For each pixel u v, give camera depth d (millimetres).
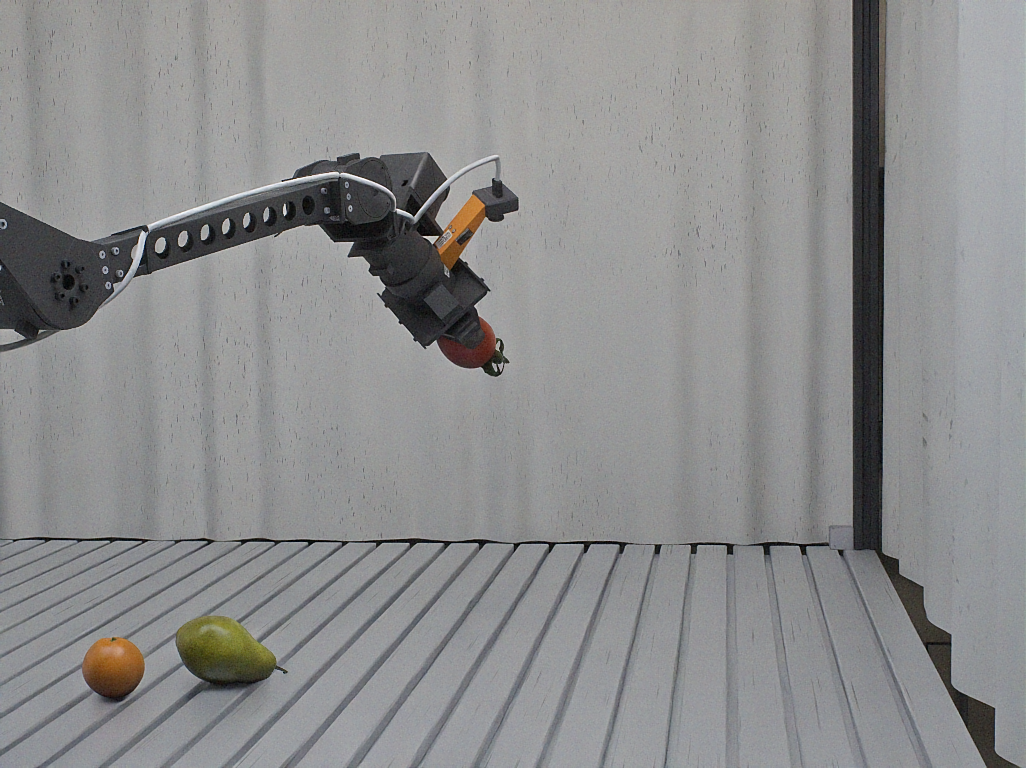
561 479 2094
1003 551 1158
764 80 2032
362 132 2099
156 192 2131
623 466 2084
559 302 2078
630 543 2301
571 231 2072
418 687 1385
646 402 2063
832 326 2039
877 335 1982
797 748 1233
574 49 2053
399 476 2139
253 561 1997
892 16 1926
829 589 1769
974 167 1297
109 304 2169
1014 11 1129
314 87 2107
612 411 2086
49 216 2164
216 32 2113
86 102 2146
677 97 2035
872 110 1963
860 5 1955
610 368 2082
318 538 2149
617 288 2070
